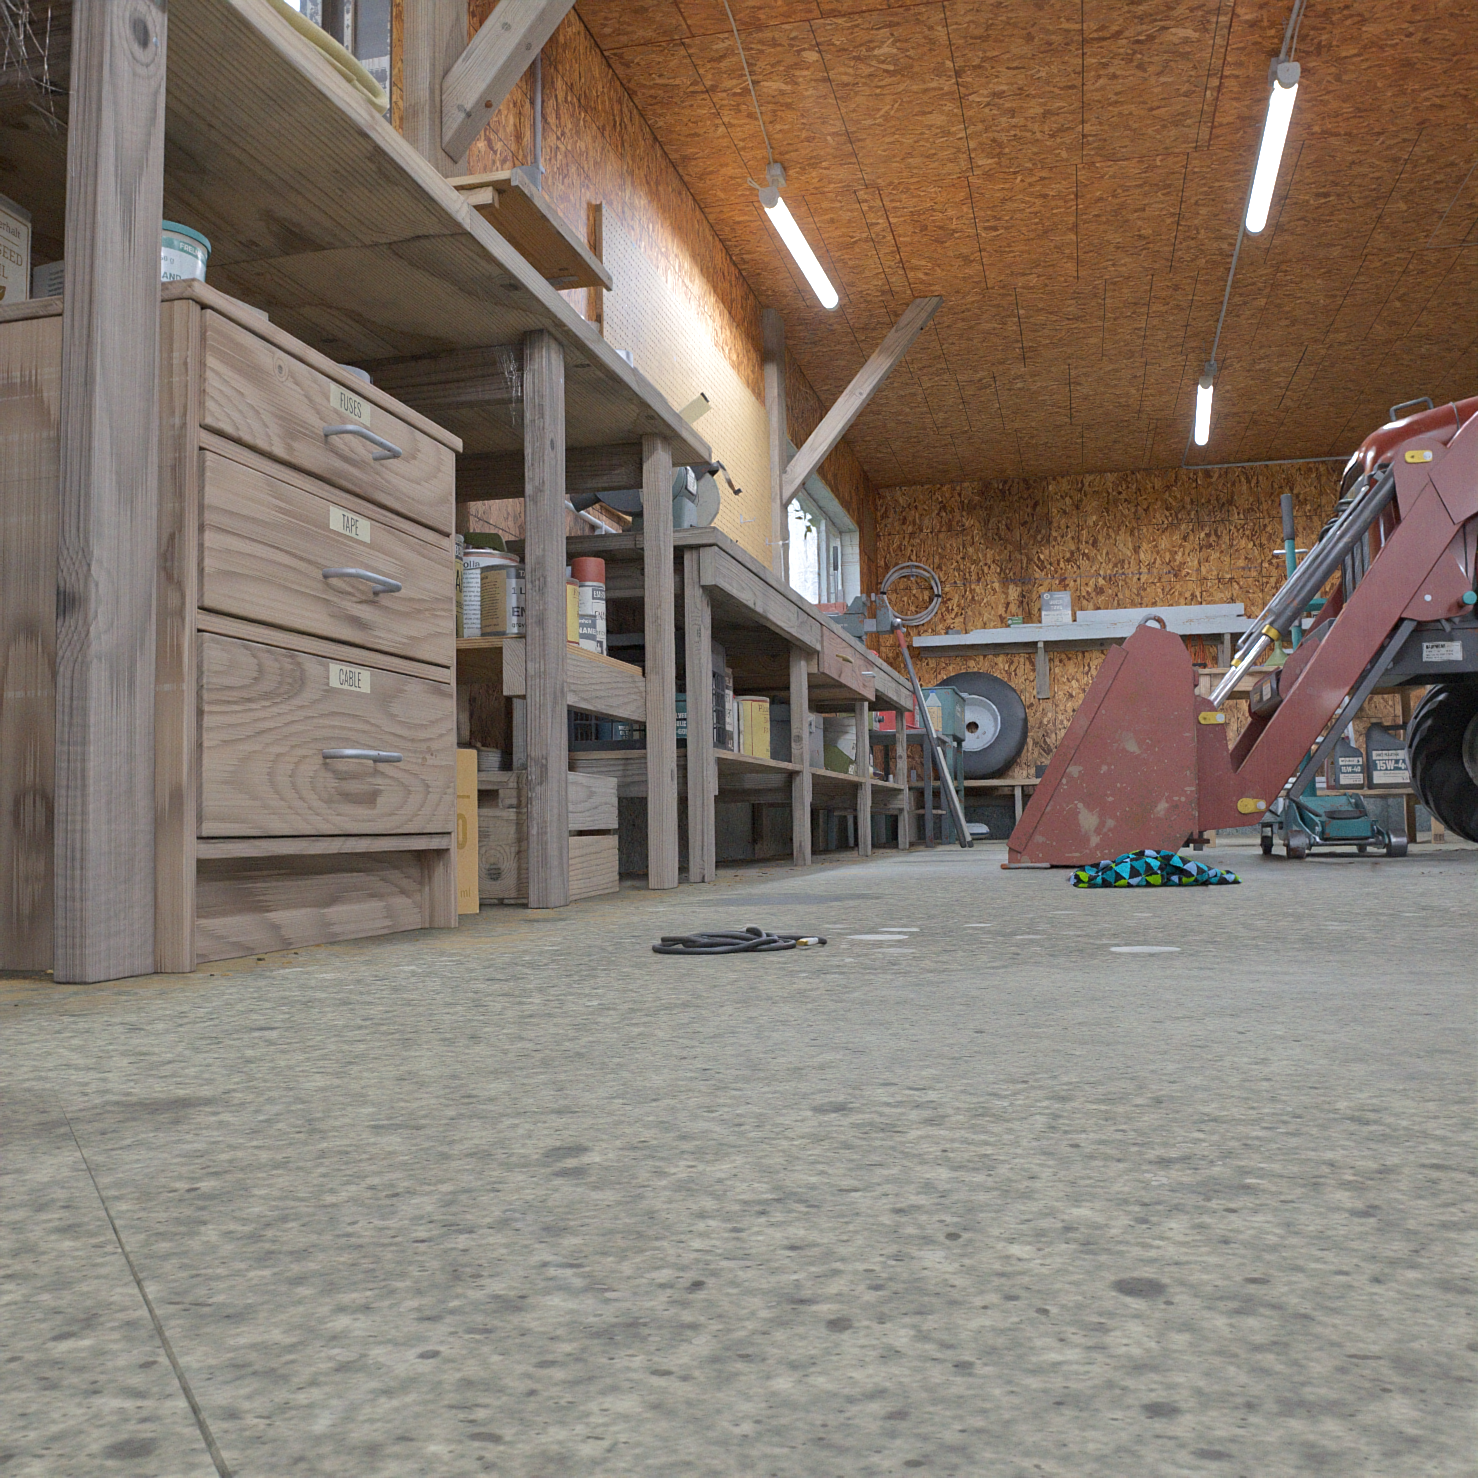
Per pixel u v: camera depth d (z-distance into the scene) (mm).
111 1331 348
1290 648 9790
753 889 2779
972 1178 490
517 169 3042
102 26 1228
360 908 1665
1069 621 9934
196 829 1292
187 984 1172
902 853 5857
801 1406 298
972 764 9934
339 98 1558
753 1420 292
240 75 1483
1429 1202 442
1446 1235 407
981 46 4510
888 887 2755
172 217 1825
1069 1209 447
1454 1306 347
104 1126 598
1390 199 5665
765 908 2131
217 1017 957
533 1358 329
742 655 4516
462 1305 367
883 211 5745
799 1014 927
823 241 6036
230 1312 362
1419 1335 329
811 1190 478
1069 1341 333
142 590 1262
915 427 8927
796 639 4151
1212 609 9706
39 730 1313
